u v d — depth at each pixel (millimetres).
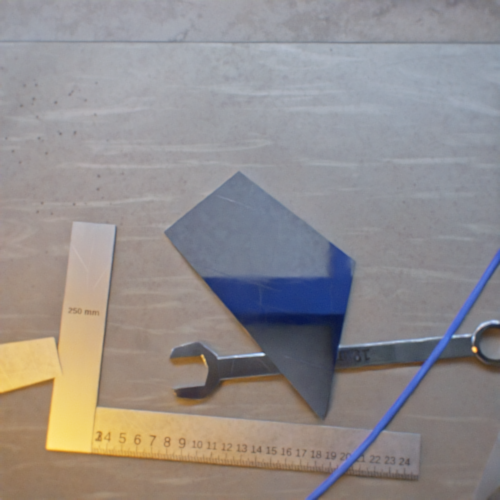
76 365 549
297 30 1536
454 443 549
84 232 562
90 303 555
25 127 574
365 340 558
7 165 570
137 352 554
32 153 572
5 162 571
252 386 552
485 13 1548
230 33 1532
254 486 543
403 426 550
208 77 582
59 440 541
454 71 586
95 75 581
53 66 581
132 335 555
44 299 558
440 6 1548
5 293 558
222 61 584
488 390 555
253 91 581
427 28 1541
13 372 546
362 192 572
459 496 544
